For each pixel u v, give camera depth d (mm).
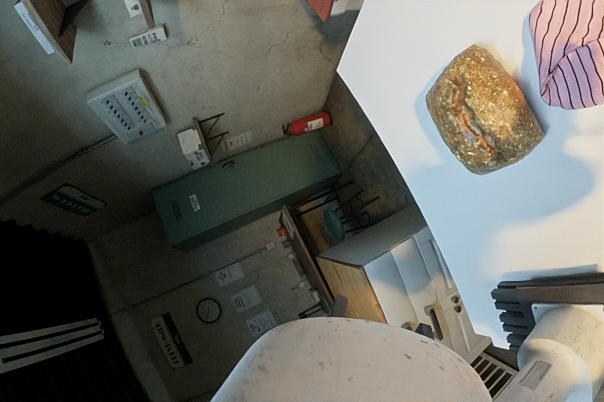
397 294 877
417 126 453
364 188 2200
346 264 986
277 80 1609
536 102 228
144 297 2210
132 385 1757
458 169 401
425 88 393
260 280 2496
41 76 640
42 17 358
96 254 2213
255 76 1469
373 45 455
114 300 2124
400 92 454
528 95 234
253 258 2549
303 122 2117
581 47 135
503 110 226
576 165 205
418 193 532
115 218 2157
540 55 180
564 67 171
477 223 401
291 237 2338
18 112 670
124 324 2074
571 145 204
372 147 1831
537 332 222
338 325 54
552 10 147
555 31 154
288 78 1642
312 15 1180
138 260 2306
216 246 2514
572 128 195
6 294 865
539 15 162
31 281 1201
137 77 941
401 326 856
